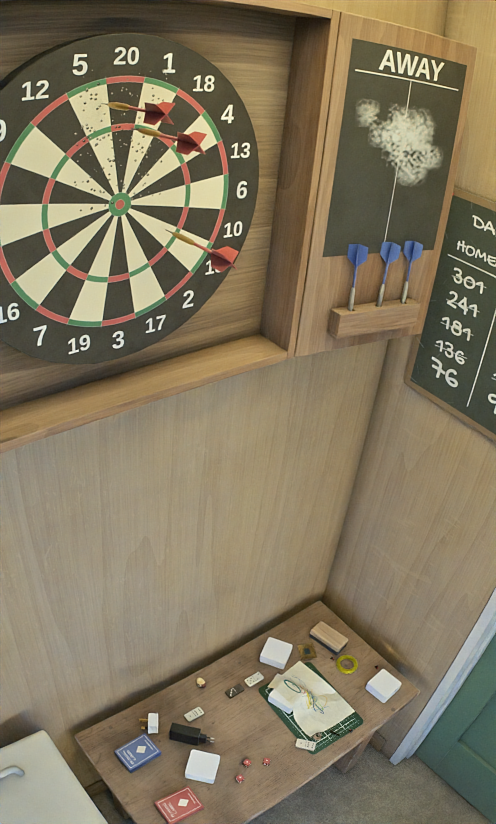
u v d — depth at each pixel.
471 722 1.620
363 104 0.819
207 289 0.898
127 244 0.771
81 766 1.534
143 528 1.171
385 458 1.496
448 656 1.511
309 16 0.715
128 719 1.415
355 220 0.941
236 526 1.367
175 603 1.378
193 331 0.977
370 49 0.765
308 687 1.539
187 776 1.288
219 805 1.247
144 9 0.623
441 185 0.989
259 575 1.551
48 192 0.661
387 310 1.055
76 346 0.806
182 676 1.593
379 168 0.904
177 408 1.063
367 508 1.604
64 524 1.032
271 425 1.256
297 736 1.417
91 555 1.116
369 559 1.658
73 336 0.795
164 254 0.817
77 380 0.883
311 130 0.821
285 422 1.280
